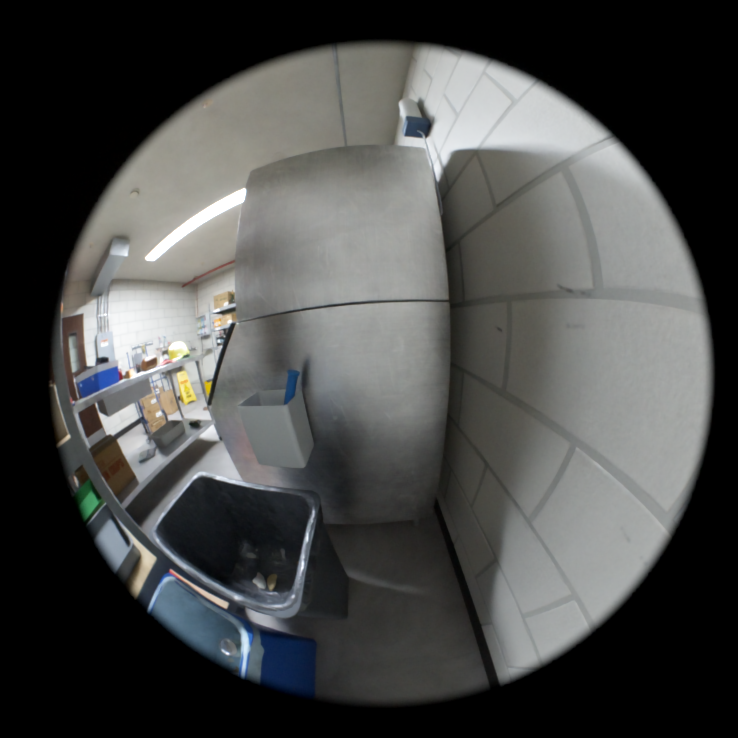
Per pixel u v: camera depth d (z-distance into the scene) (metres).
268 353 0.448
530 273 0.224
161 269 1.380
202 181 0.516
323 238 0.380
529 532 0.203
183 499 0.243
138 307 1.254
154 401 1.274
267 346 0.443
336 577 0.339
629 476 0.056
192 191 0.543
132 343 1.231
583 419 0.151
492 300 0.357
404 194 0.354
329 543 0.369
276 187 0.312
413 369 0.484
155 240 0.735
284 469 0.553
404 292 0.431
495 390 0.384
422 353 0.475
